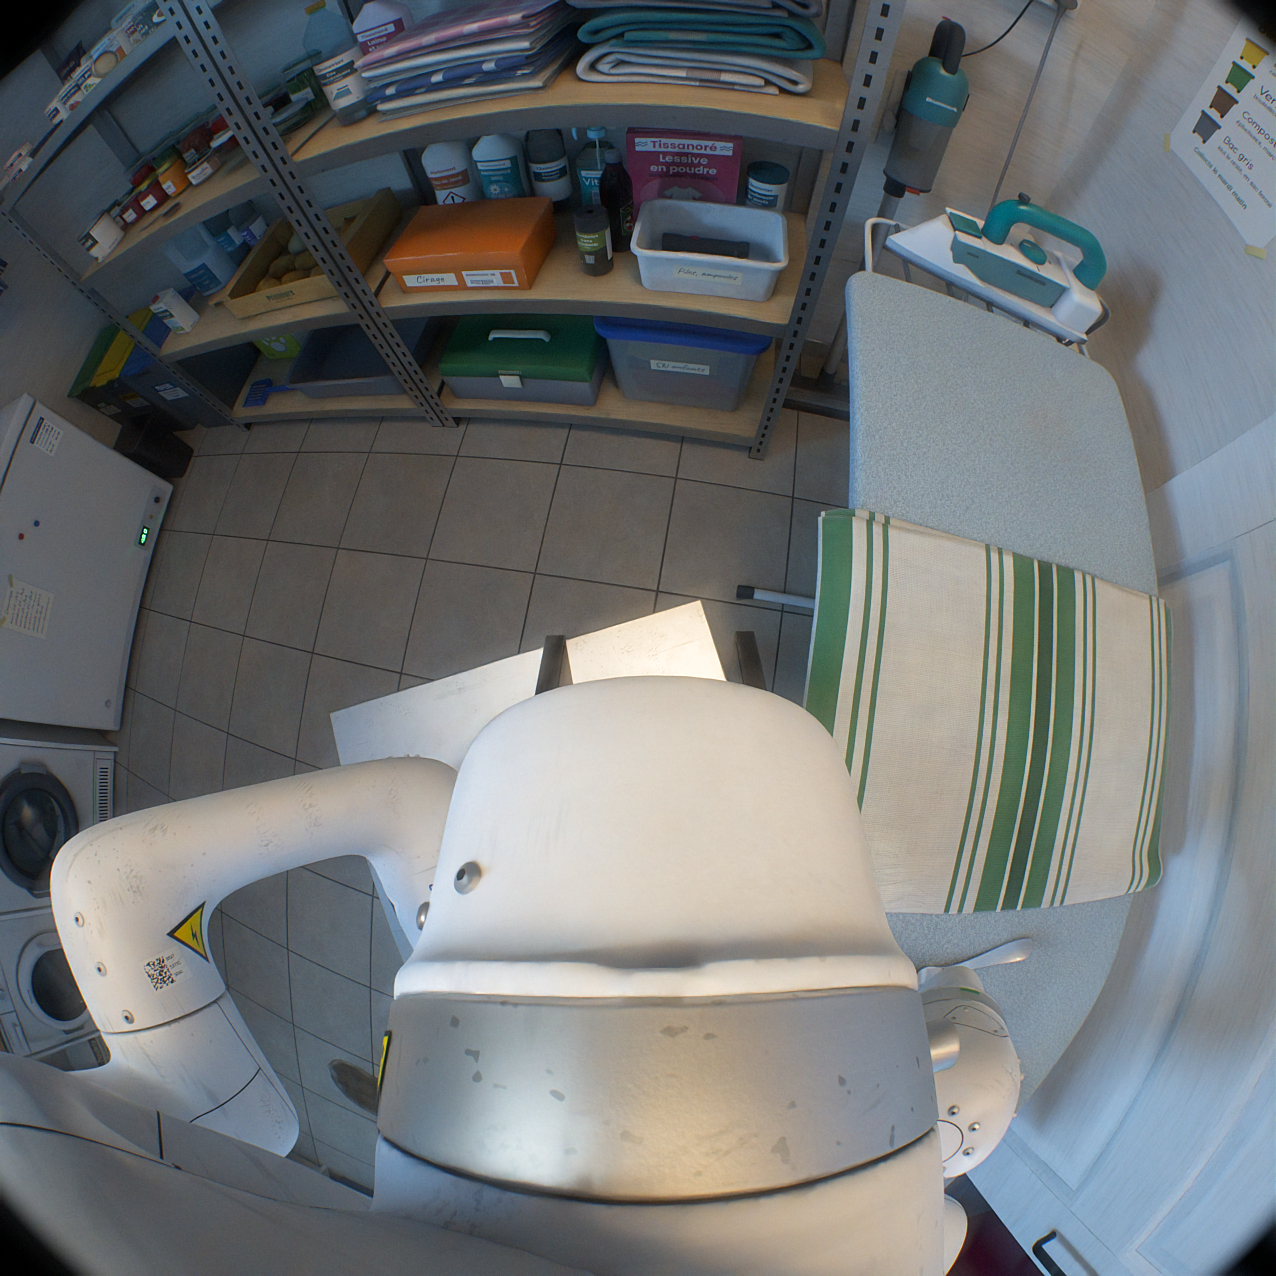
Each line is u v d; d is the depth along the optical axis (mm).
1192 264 297
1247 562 290
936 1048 54
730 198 804
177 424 1396
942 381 413
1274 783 219
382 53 324
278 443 1415
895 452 400
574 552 1311
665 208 788
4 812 618
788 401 1340
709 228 825
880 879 339
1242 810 256
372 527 1343
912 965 53
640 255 747
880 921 64
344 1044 1075
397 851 257
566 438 1371
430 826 265
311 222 607
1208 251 253
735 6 291
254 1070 122
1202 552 366
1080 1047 353
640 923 55
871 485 394
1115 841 331
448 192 823
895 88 500
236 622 1309
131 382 1046
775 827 68
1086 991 305
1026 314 437
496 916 59
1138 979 320
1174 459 442
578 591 1294
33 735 843
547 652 114
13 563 682
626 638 563
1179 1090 162
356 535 1341
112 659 1176
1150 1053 240
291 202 540
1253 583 281
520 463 1360
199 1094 89
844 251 986
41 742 850
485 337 1153
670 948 53
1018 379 415
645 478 1342
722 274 779
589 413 1271
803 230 884
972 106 473
